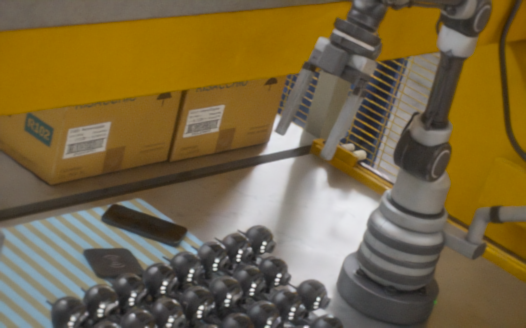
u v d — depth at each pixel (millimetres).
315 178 2697
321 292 2119
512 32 2498
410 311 2228
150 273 2040
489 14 2033
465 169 2704
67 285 2077
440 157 2123
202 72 1875
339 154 2764
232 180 2586
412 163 2131
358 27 1752
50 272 2099
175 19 1779
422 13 2232
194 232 2348
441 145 2120
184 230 2324
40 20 1595
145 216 2336
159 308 1949
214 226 2389
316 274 2322
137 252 2229
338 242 2459
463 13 1980
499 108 2628
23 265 2098
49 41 1629
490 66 2627
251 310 2020
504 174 2578
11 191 2305
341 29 1764
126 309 2017
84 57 1686
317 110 2909
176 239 2285
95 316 1941
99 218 2303
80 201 2395
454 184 2728
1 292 2011
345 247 2447
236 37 1894
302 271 2319
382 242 2204
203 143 2628
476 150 2679
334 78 2863
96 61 1706
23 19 1574
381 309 2221
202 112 2577
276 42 1969
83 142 2371
